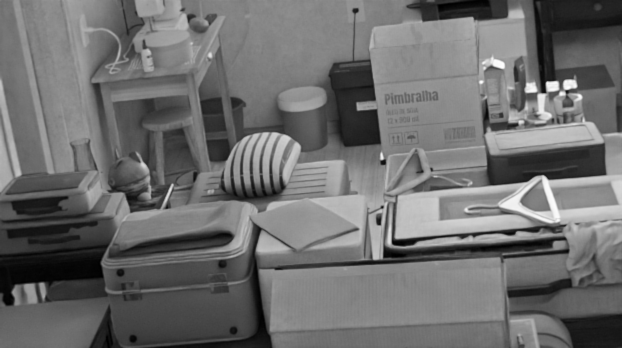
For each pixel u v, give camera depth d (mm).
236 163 4257
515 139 4232
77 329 3965
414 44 4522
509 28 6321
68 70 5592
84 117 5668
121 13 6488
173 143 7105
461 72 4548
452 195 4015
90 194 4219
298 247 3743
